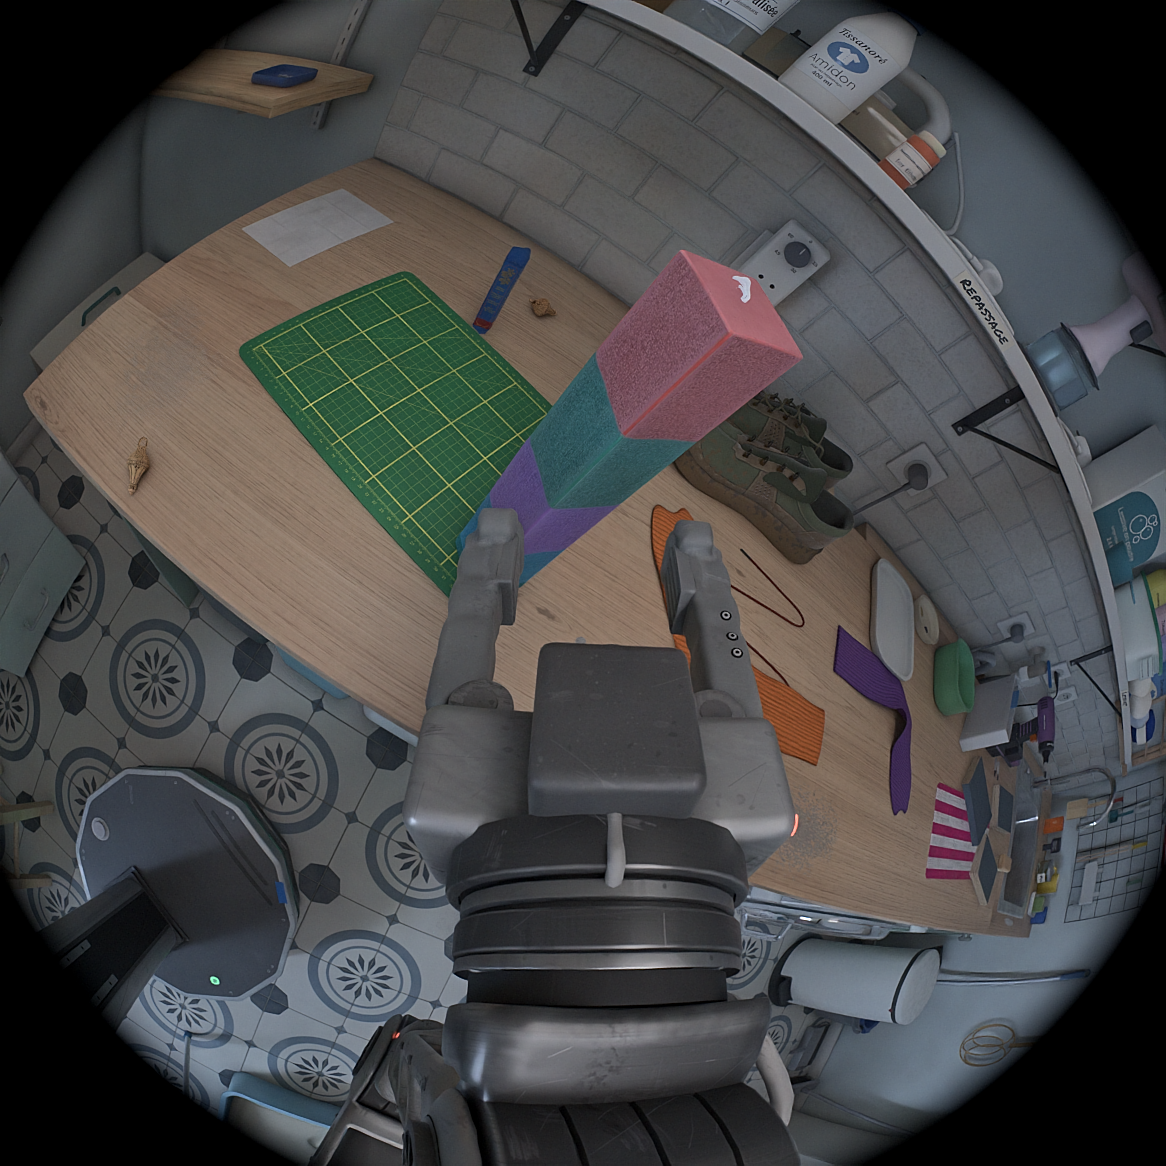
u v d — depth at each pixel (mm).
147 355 334
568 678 100
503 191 590
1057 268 322
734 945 78
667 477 601
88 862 494
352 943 922
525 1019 58
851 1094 1022
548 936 72
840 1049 1290
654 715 94
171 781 677
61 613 782
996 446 585
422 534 429
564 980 68
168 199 667
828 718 611
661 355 199
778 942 1479
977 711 841
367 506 412
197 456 346
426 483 446
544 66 399
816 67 198
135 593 929
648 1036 61
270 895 698
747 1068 61
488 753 108
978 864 726
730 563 606
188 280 373
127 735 816
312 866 957
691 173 489
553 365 576
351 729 1129
